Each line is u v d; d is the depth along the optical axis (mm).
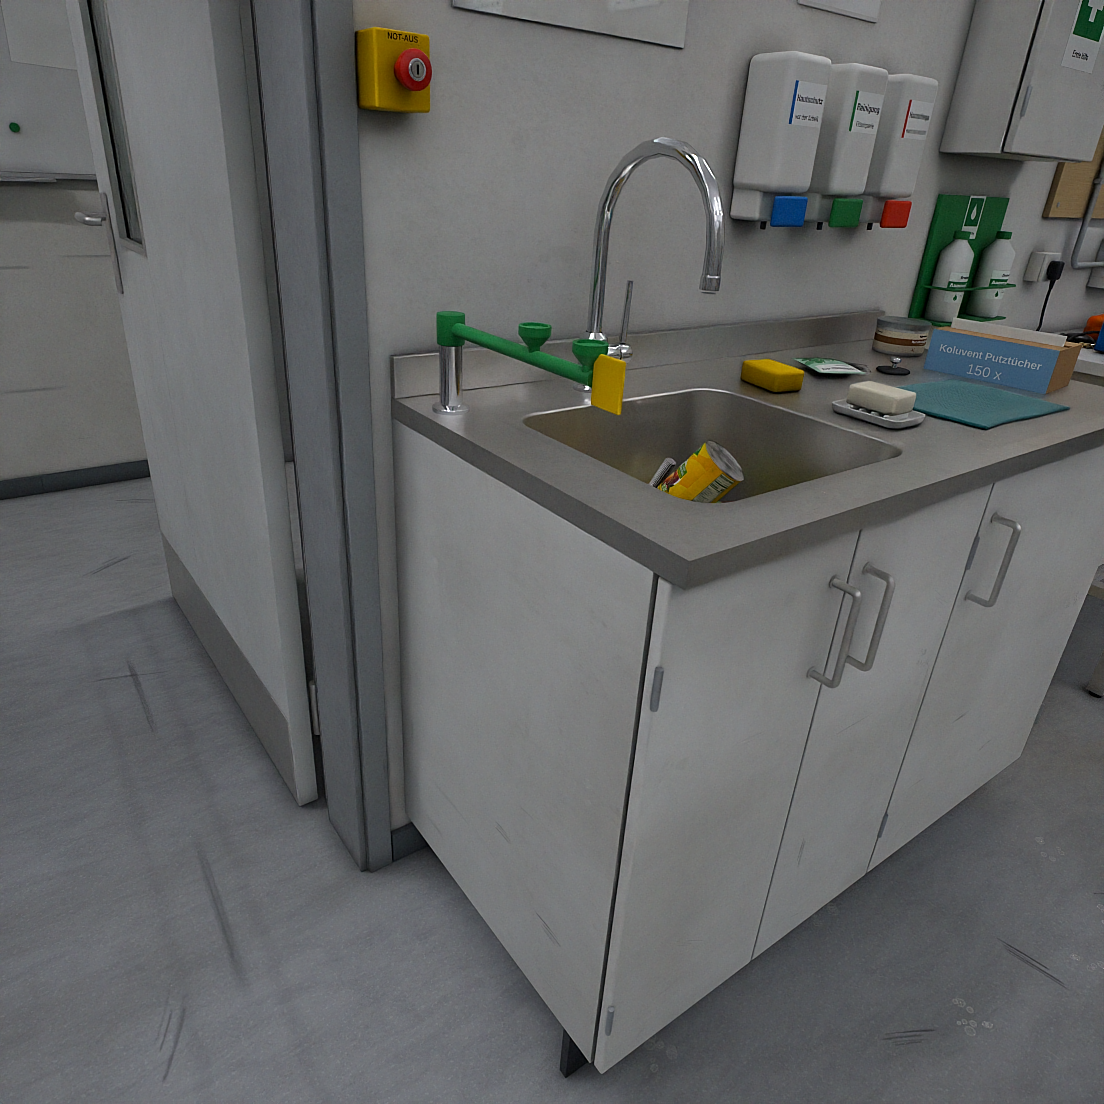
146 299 1698
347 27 902
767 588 834
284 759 1614
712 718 873
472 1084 1147
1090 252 2255
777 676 923
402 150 1004
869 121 1356
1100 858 1605
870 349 1649
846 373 1390
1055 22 1470
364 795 1396
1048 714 2040
